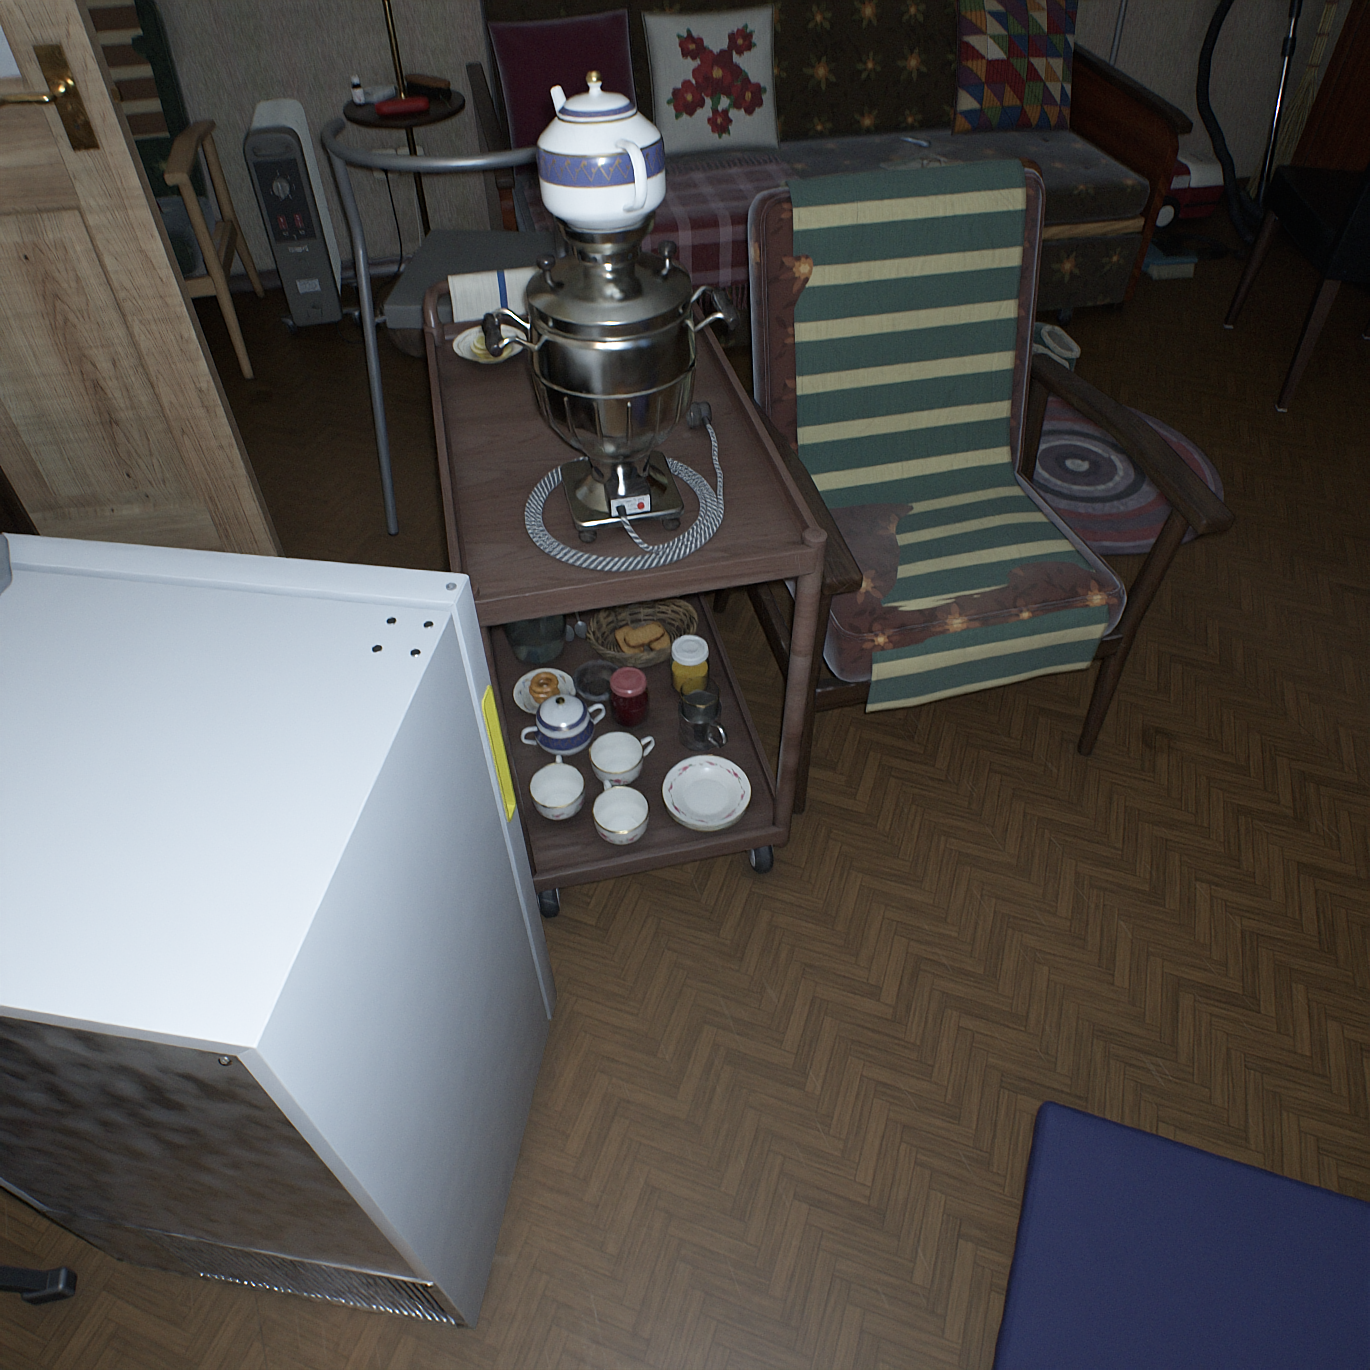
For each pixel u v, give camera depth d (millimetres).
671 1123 1393
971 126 2988
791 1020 1498
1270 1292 1116
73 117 1476
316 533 2334
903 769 1834
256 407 2731
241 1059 616
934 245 1580
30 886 675
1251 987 1527
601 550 1190
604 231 956
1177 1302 1121
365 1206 837
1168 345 2959
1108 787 1802
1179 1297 1123
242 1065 624
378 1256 977
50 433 1851
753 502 1256
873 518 1697
